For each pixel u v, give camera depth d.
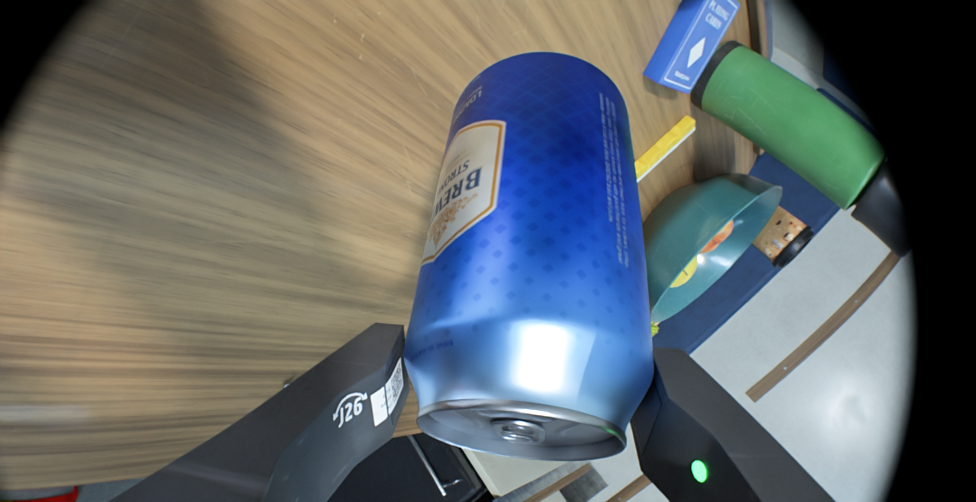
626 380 0.089
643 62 0.336
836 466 0.916
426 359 0.098
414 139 0.276
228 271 0.272
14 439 0.259
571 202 0.097
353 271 0.338
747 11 0.352
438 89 0.257
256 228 0.260
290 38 0.190
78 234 0.198
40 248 0.190
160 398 0.320
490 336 0.086
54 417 0.270
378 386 0.105
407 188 0.304
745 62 0.354
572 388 0.084
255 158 0.226
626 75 0.338
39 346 0.226
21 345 0.218
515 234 0.094
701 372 0.098
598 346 0.084
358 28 0.204
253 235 0.262
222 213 0.239
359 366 0.104
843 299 0.941
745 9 0.348
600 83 0.123
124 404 0.302
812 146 0.323
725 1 0.299
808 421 0.971
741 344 1.088
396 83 0.239
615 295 0.090
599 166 0.105
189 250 0.244
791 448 0.989
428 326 0.096
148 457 0.365
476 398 0.087
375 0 0.197
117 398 0.294
